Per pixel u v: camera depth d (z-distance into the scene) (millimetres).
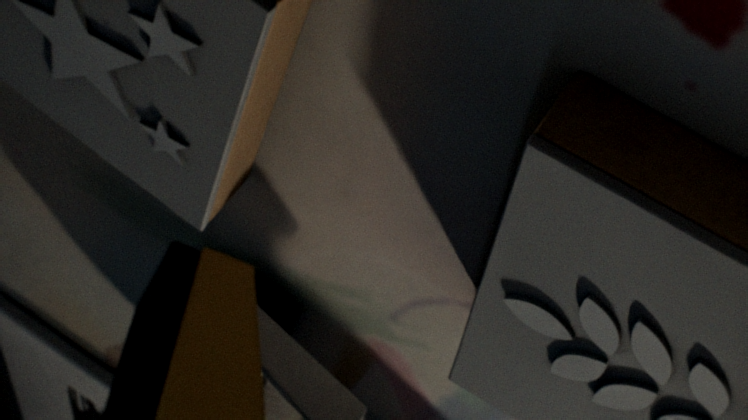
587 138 225
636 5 216
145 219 387
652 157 225
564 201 229
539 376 279
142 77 280
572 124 227
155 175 311
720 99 221
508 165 268
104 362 510
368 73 272
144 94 285
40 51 298
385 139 286
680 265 224
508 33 239
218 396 68
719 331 232
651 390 257
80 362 510
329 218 325
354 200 312
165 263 74
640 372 256
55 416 587
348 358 378
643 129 229
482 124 263
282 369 350
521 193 234
